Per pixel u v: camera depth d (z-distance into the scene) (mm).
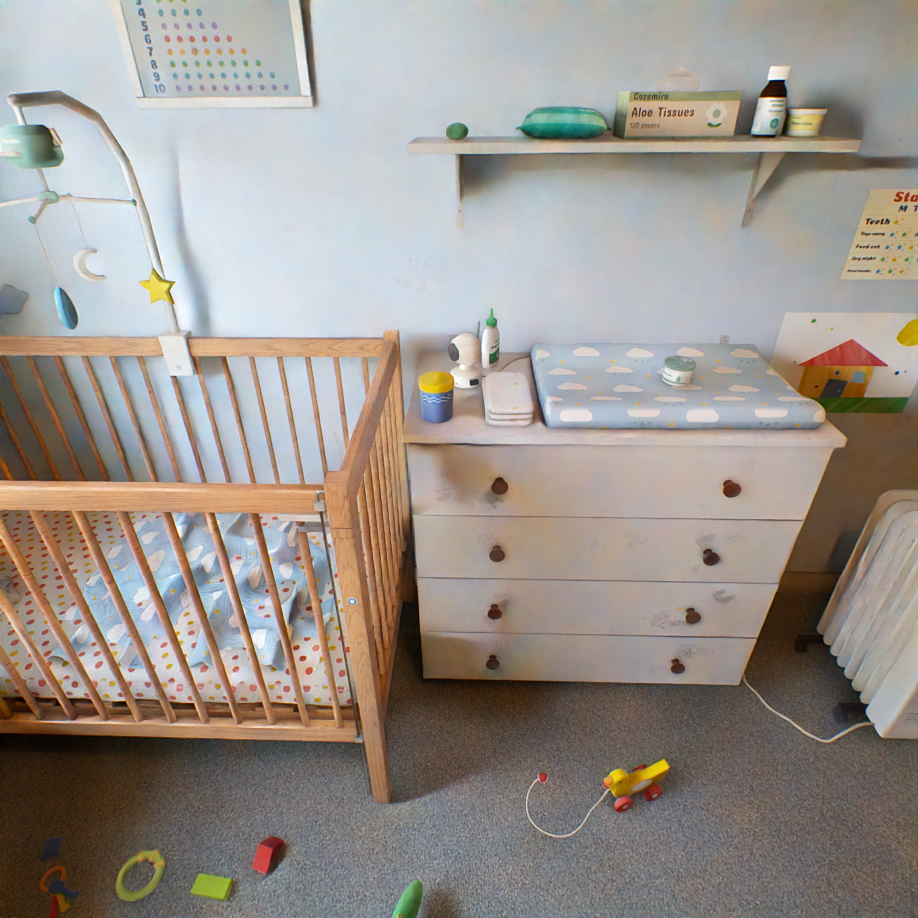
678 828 1401
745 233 1429
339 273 1513
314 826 1411
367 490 1228
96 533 1703
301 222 1448
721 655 1575
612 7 1201
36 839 1391
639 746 1576
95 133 1356
